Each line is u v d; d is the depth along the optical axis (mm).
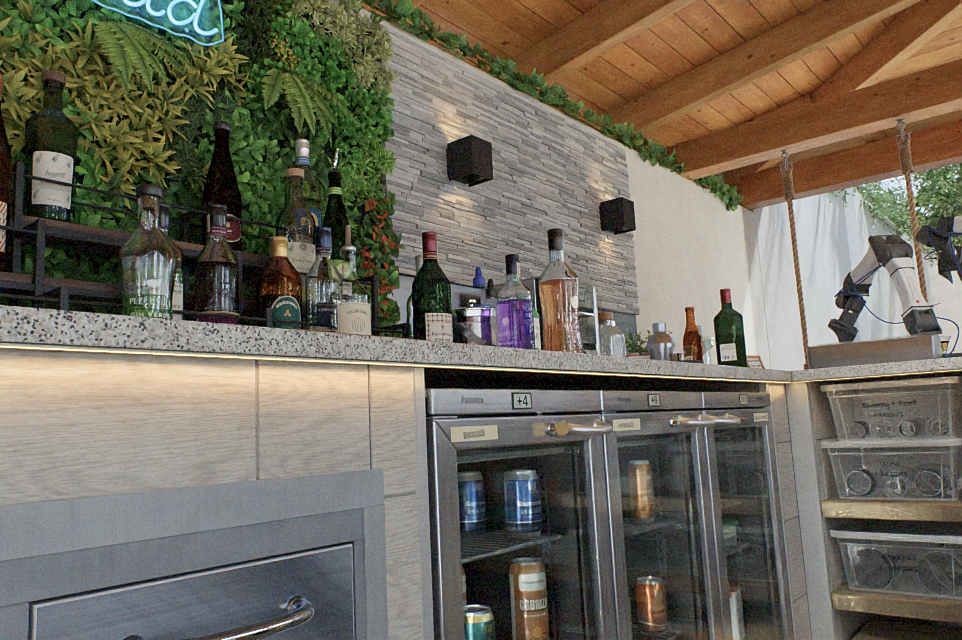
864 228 6672
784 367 4777
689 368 1628
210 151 1745
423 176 2313
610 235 3176
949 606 1889
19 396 646
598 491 1322
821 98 3924
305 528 851
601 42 2930
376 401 960
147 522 711
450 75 2478
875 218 7214
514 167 2696
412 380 1015
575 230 2969
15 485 635
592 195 3104
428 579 987
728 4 3097
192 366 772
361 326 1427
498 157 2627
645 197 3548
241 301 1451
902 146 3268
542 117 2889
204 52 1749
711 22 3203
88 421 687
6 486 630
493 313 1726
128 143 1570
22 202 1269
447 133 2426
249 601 784
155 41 1579
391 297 2162
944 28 3243
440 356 1019
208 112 1744
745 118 4162
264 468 822
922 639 2075
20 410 645
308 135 1977
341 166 2019
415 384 1015
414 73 2344
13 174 1268
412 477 992
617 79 3532
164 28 1648
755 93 3895
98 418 694
